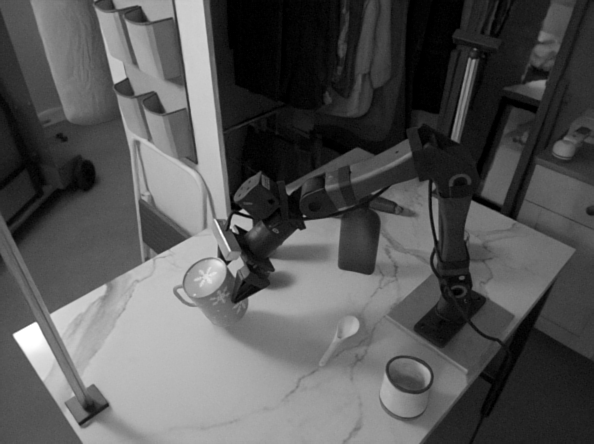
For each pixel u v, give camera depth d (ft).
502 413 5.761
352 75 5.633
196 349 3.270
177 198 5.436
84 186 9.179
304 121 7.884
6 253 2.086
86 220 8.668
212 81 3.903
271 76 5.187
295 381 3.081
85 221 8.645
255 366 3.168
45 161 8.737
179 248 4.085
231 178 7.239
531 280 3.813
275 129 6.564
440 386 3.057
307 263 3.952
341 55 5.084
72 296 7.207
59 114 11.696
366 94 5.941
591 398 5.914
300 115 7.744
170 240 5.490
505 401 5.888
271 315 3.514
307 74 5.271
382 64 5.661
